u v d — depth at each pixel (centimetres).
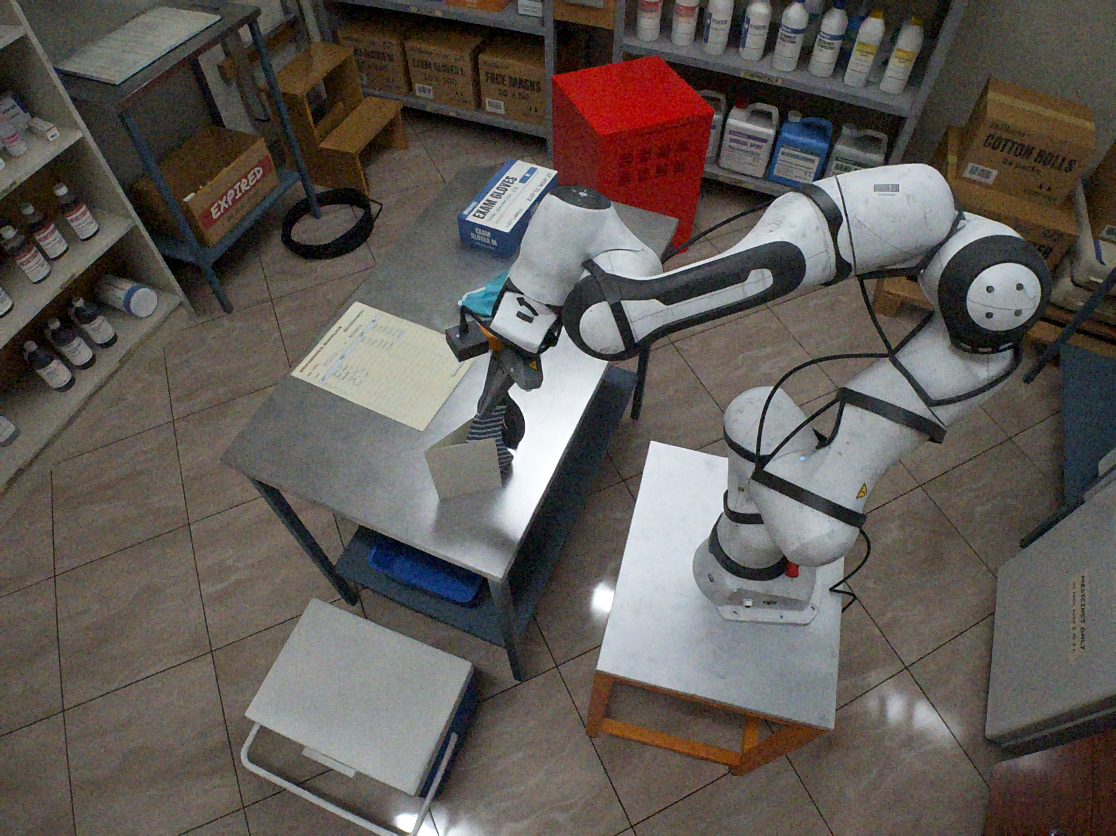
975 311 62.0
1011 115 198.4
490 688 164.2
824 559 78.9
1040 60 219.7
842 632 172.4
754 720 147.5
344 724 131.3
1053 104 204.0
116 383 212.3
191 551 183.7
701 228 262.9
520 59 261.5
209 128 235.1
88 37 188.6
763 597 105.6
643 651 106.4
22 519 188.4
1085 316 191.9
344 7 289.8
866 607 176.2
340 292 241.7
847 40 227.8
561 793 150.8
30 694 159.9
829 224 66.1
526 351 78.6
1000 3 211.6
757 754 130.0
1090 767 110.4
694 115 204.6
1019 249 59.3
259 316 235.0
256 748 155.0
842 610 117.7
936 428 73.3
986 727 152.2
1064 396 190.4
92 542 184.7
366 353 125.8
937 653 168.9
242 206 230.7
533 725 159.4
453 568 159.1
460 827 146.5
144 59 176.1
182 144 226.8
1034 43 216.4
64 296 210.4
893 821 146.7
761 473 82.7
